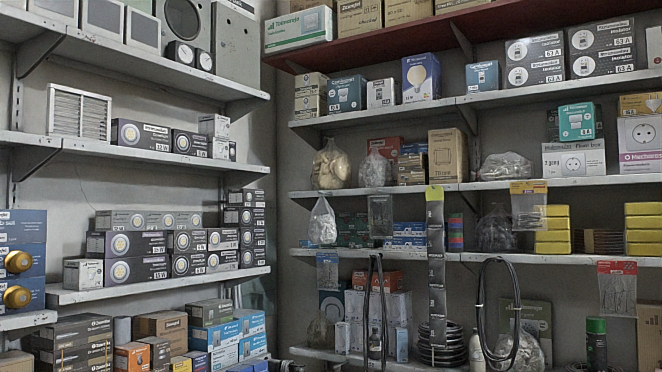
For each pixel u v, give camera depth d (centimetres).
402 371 189.7
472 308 205.8
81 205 169.6
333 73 250.4
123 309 181.9
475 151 208.7
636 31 178.3
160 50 168.3
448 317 211.2
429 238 180.9
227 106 230.8
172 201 204.6
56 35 138.3
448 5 182.7
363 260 235.2
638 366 156.6
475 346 177.0
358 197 236.1
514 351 162.7
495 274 201.5
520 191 166.0
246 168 201.9
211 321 187.9
